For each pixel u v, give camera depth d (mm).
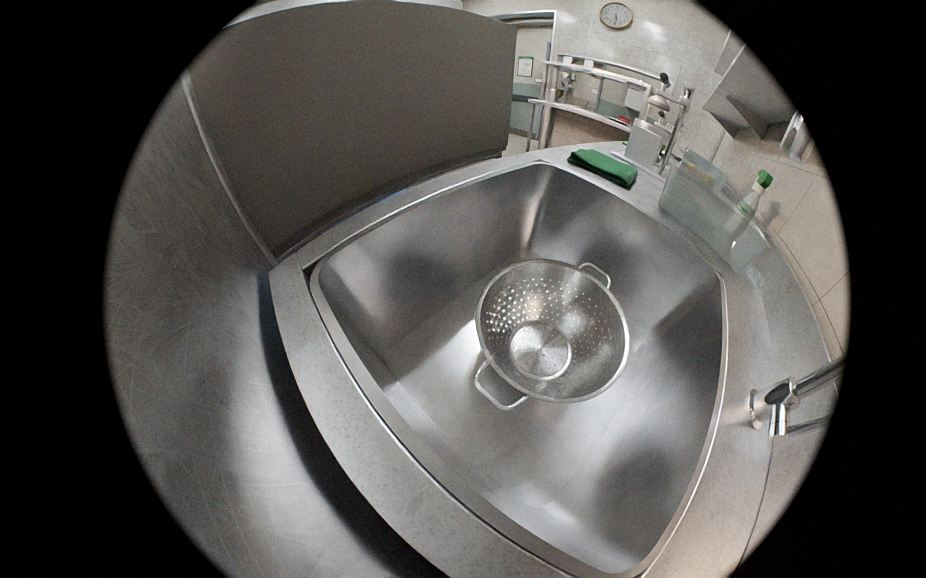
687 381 185
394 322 369
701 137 833
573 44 974
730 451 80
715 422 103
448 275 405
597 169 376
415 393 356
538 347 392
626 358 268
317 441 118
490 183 325
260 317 151
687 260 270
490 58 429
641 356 396
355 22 156
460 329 432
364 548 58
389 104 390
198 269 69
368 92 328
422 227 287
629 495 131
